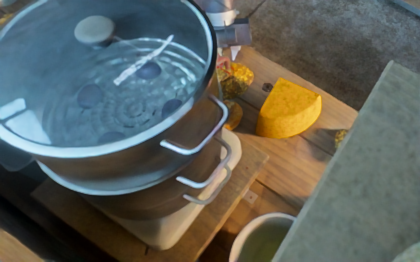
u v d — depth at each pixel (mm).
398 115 184
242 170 834
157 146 454
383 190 161
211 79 479
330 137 1050
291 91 996
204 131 545
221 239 853
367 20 2436
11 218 824
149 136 419
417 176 168
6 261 468
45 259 657
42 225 805
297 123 980
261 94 1088
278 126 964
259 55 1166
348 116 1100
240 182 819
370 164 167
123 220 681
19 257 536
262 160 856
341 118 1091
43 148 390
